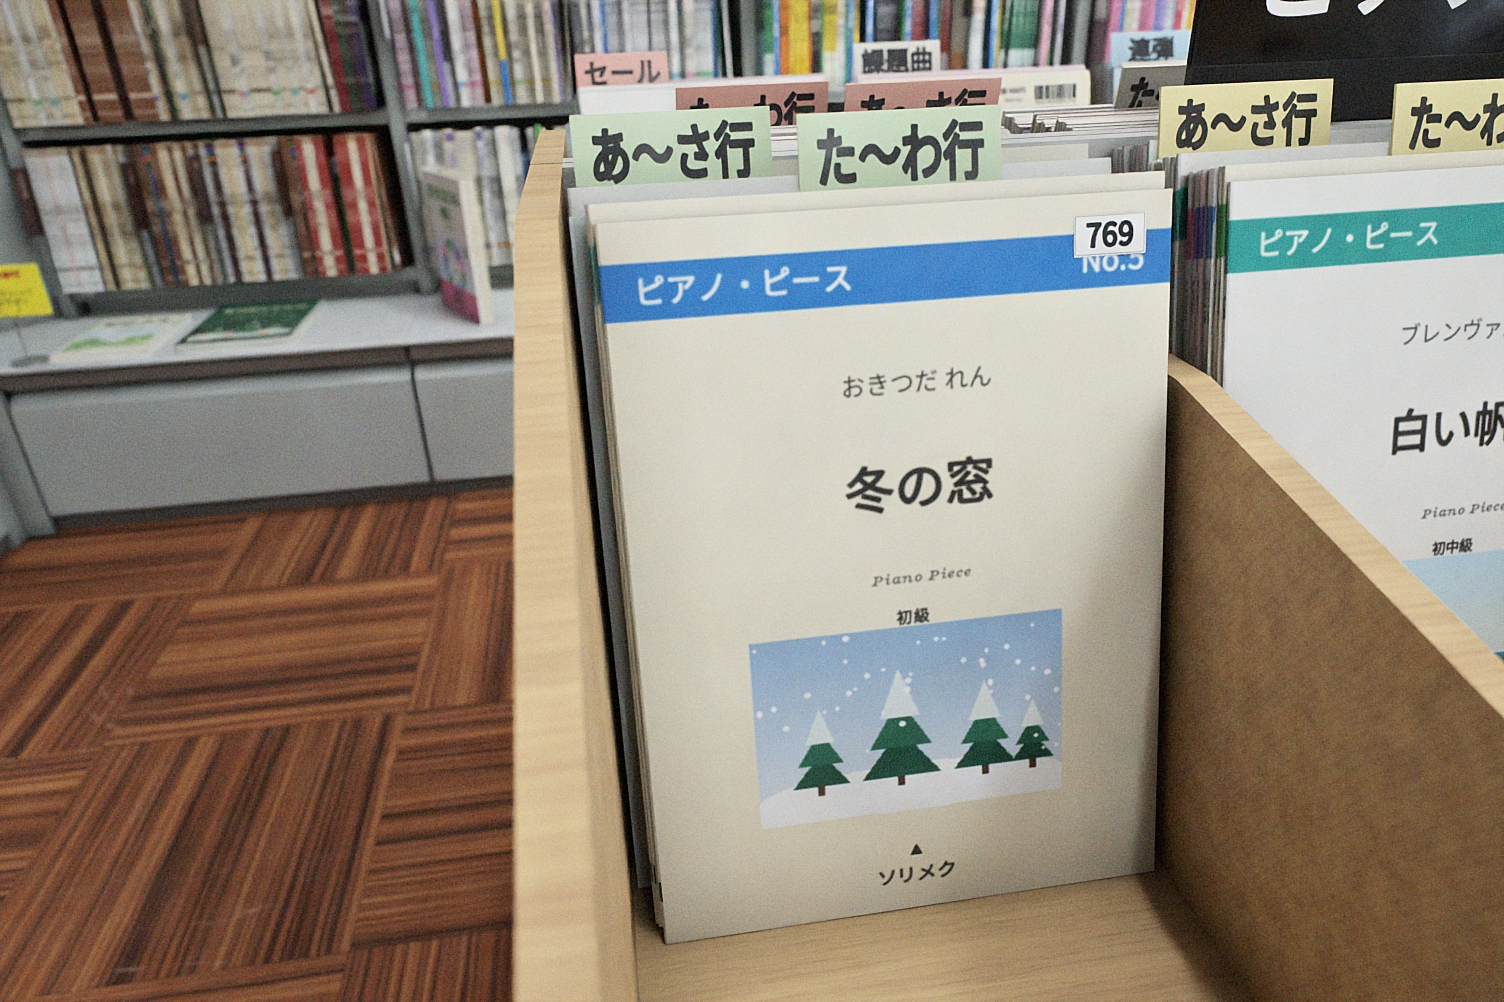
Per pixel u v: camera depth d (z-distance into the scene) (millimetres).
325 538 2096
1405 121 439
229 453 2135
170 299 2346
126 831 1358
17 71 2062
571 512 261
